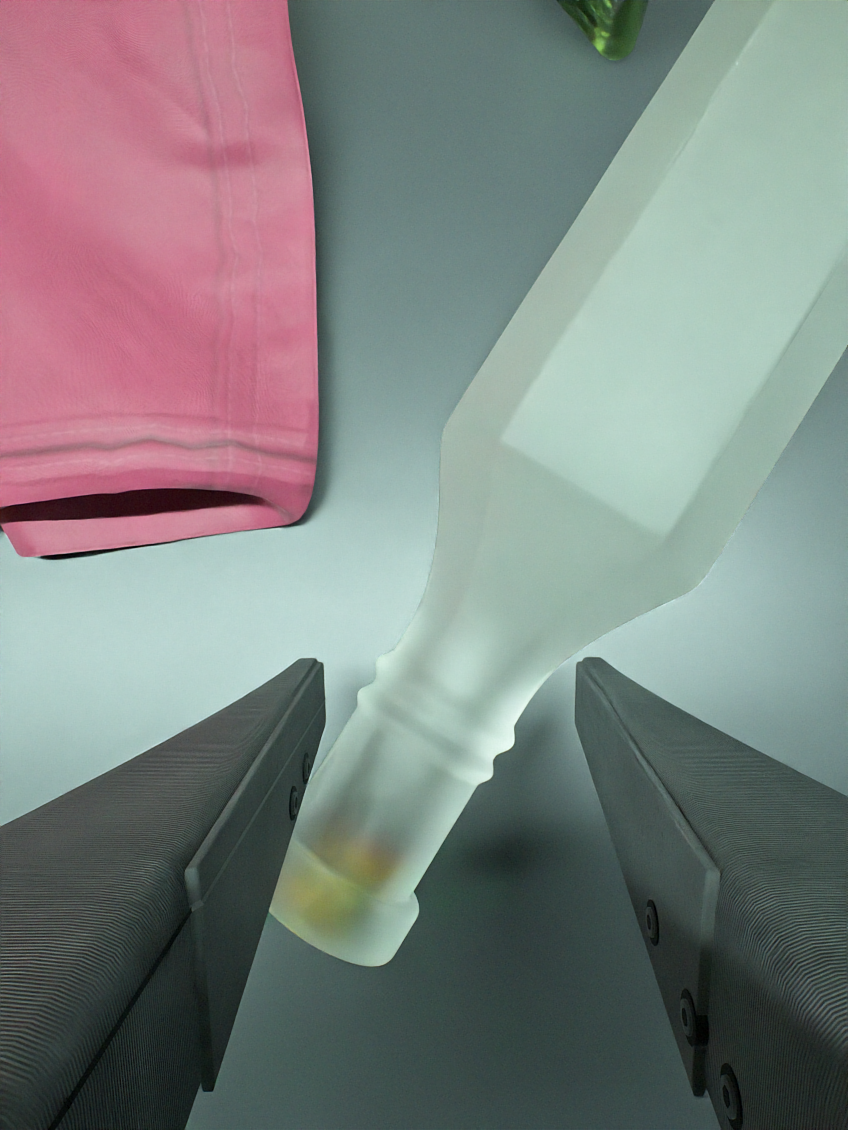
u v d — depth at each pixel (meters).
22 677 0.175
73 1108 0.051
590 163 0.184
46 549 0.171
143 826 0.078
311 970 0.166
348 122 0.187
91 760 0.172
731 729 0.169
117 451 0.153
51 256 0.167
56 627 0.176
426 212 0.184
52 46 0.172
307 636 0.174
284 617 0.174
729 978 0.069
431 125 0.186
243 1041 0.165
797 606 0.171
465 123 0.186
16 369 0.158
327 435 0.179
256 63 0.168
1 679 0.175
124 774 0.091
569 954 0.165
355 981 0.166
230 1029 0.083
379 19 0.189
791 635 0.171
